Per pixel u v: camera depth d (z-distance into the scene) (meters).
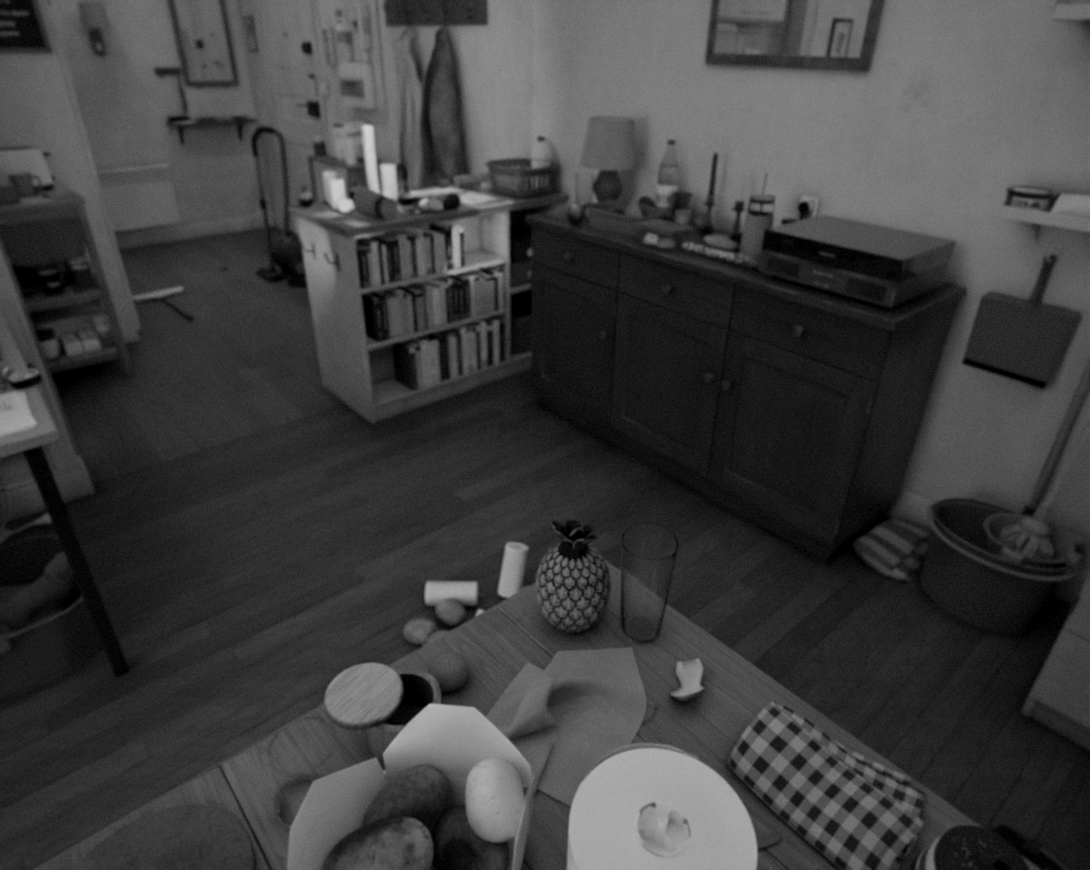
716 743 0.831
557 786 0.778
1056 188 1.854
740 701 0.885
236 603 2.073
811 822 0.735
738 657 0.949
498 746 0.692
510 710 0.865
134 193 5.307
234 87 5.572
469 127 3.678
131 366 3.428
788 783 0.762
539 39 3.103
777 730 0.796
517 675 0.914
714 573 2.233
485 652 0.948
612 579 1.082
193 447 2.851
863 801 0.736
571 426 3.065
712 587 2.175
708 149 2.623
